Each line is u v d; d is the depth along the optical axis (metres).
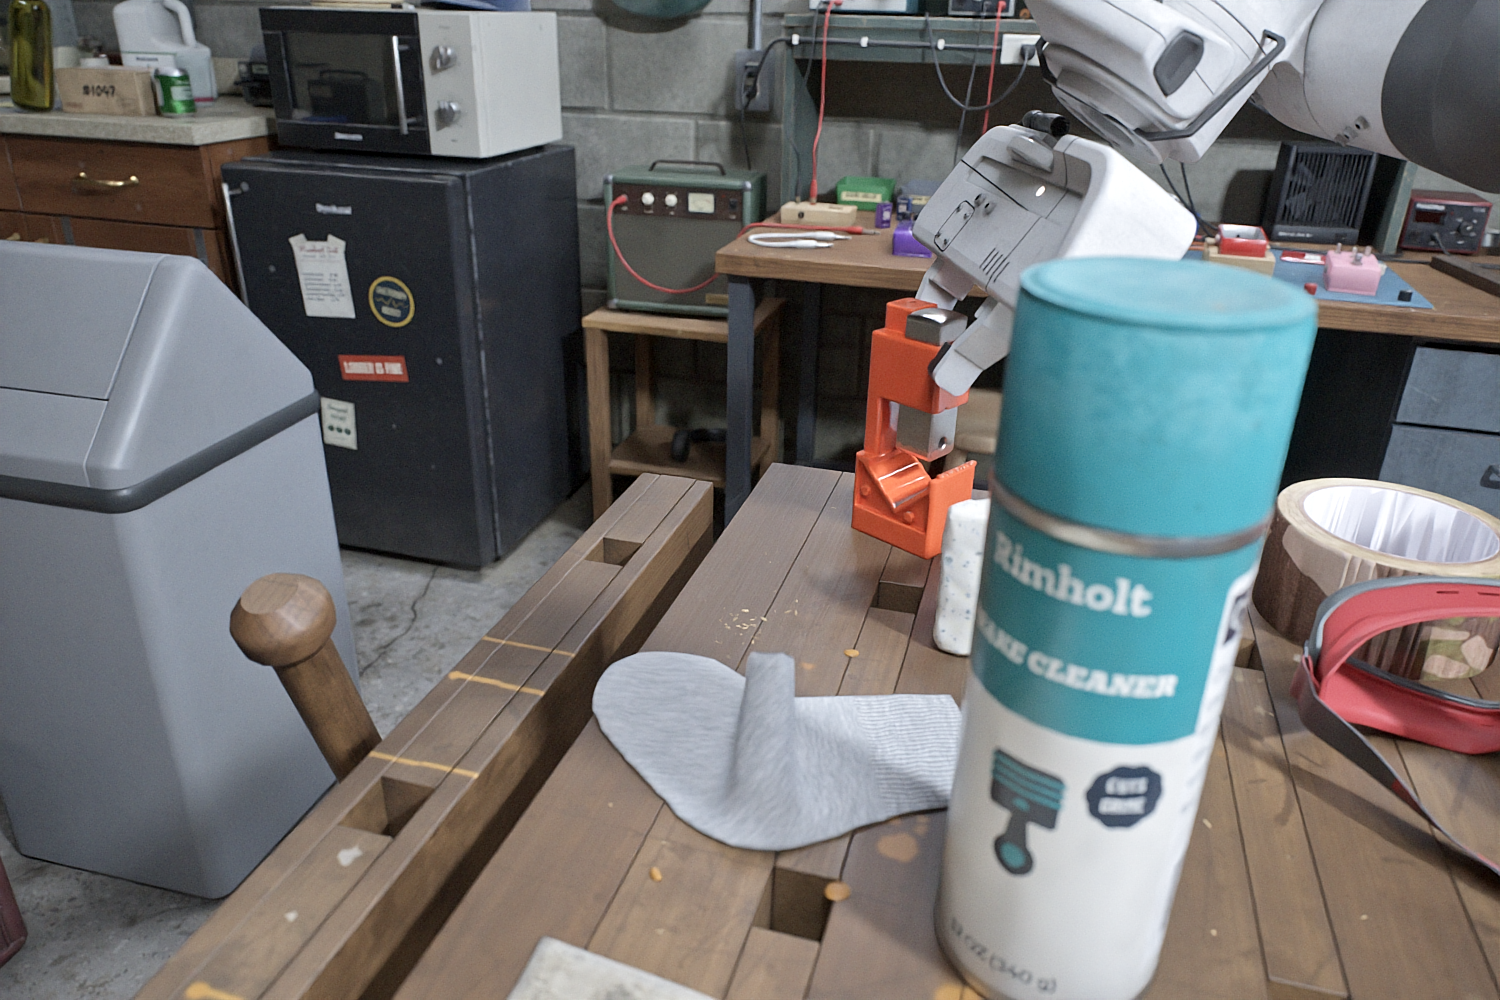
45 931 1.412
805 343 2.428
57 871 1.508
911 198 2.054
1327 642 0.393
